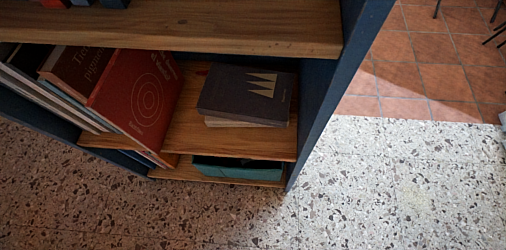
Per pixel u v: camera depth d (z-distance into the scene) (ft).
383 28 4.341
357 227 2.824
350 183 3.063
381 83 3.779
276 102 1.710
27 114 1.443
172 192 3.039
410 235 2.778
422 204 2.934
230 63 2.153
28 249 2.762
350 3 0.636
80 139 1.825
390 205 2.933
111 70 1.181
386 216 2.876
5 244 2.789
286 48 0.691
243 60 2.123
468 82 3.766
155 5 0.747
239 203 2.967
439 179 3.071
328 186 3.049
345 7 0.683
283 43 0.674
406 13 4.517
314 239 2.771
